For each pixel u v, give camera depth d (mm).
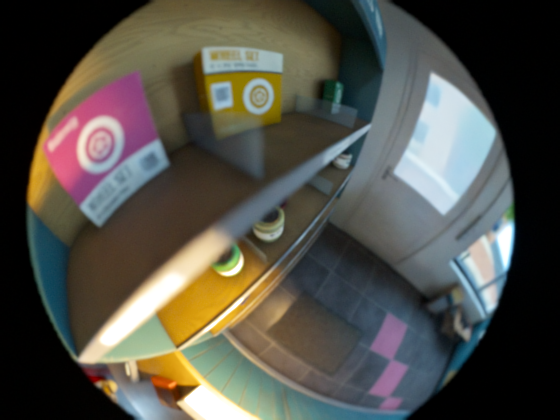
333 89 389
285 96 354
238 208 120
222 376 321
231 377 350
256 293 619
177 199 134
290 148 204
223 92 170
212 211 123
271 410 178
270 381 482
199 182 151
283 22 118
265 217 396
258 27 116
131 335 114
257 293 619
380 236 1276
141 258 88
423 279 907
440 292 655
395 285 1141
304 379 631
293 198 578
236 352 662
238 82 172
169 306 294
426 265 838
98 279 59
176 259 88
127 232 103
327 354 792
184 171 169
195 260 105
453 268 463
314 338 925
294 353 838
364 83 383
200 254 106
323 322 1023
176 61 101
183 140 234
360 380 476
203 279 366
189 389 149
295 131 262
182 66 118
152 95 120
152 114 146
